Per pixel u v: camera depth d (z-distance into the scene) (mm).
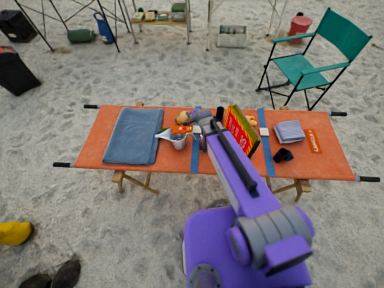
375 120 1999
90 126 2038
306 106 2128
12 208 1577
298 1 3594
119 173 1196
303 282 480
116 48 2852
